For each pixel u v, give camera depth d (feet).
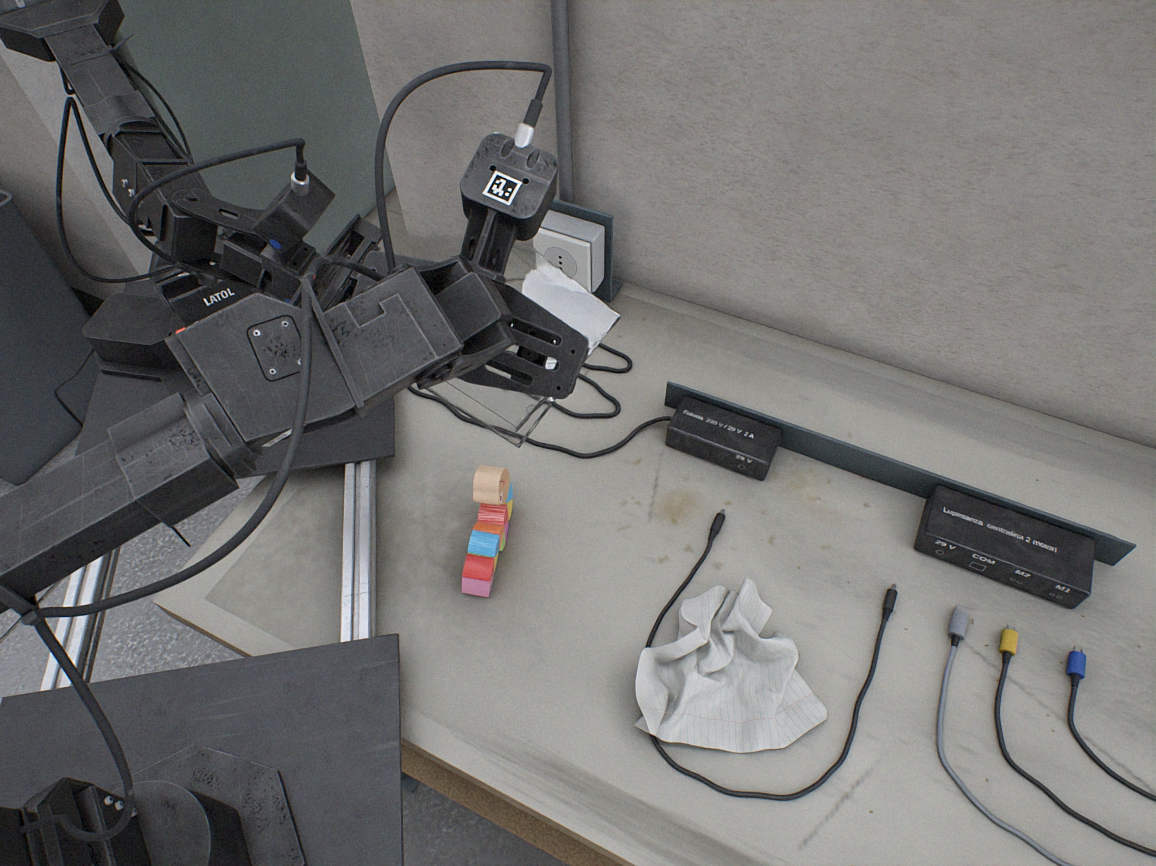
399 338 1.133
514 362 1.535
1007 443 3.072
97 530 1.025
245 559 2.792
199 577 2.750
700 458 3.045
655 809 2.265
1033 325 2.892
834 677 2.500
